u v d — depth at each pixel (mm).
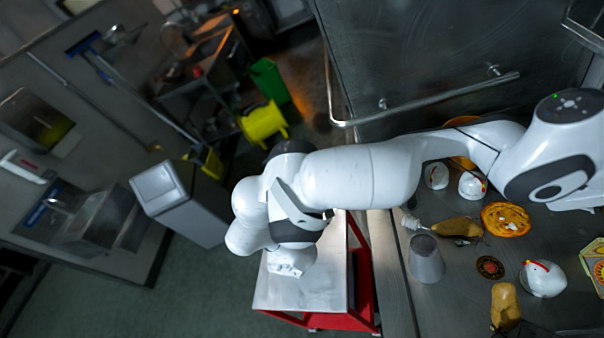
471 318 561
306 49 3881
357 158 374
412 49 665
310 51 3779
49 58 1834
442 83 740
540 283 503
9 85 1590
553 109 345
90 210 1750
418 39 644
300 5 4469
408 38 643
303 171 394
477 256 629
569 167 337
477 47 654
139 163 2307
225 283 1884
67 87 1900
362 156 376
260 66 3062
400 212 784
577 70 695
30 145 1578
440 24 615
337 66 716
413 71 713
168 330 1829
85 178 1866
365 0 581
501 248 619
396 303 626
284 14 4591
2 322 2711
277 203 451
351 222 1148
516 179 371
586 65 728
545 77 714
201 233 1975
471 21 607
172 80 2475
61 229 1629
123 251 1991
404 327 590
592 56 708
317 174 378
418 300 623
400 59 687
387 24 620
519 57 673
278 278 991
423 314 601
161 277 2180
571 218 599
